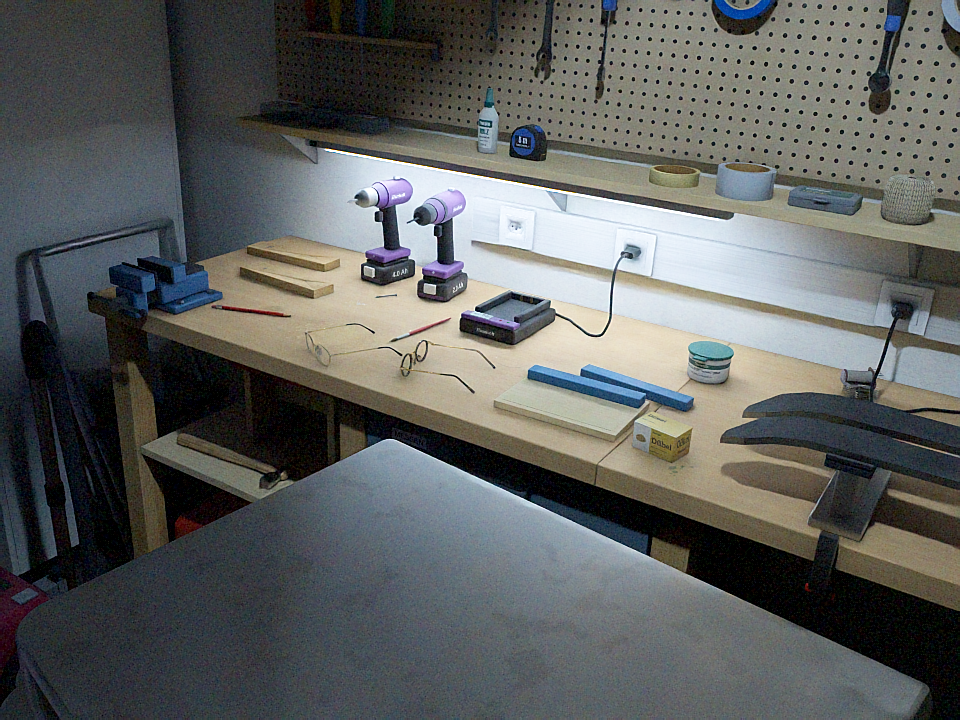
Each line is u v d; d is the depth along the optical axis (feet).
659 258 6.182
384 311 6.407
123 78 7.679
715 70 5.589
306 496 3.739
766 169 5.431
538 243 6.652
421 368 5.542
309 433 7.225
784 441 4.118
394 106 6.942
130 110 7.811
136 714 2.641
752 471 4.565
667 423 4.679
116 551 8.672
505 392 5.190
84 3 7.224
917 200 4.870
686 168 5.743
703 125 5.732
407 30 6.673
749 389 5.465
